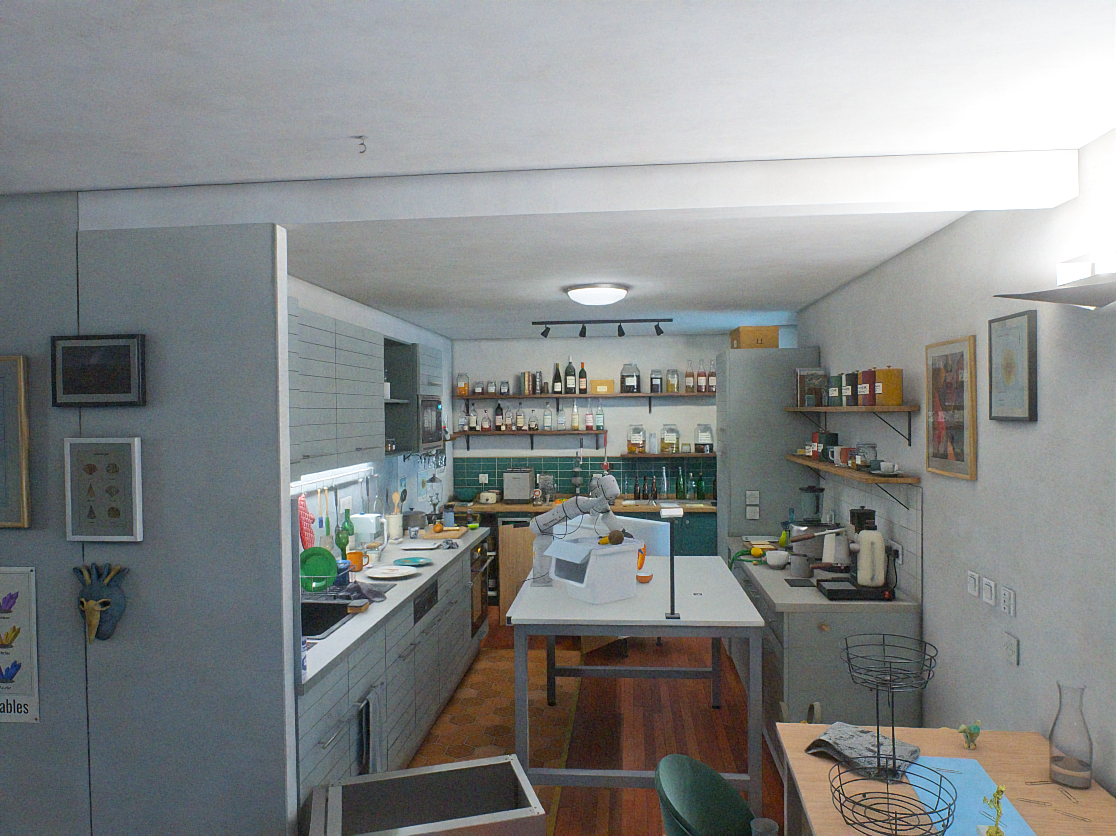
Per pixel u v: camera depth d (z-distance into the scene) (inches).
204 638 89.75
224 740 89.71
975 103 67.52
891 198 81.41
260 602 89.00
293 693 90.96
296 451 113.78
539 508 257.21
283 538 88.91
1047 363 86.21
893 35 55.02
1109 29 54.10
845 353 167.61
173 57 57.05
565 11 51.36
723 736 155.12
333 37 54.47
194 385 89.39
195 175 85.44
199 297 89.17
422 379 193.07
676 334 274.31
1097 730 77.18
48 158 78.84
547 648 172.50
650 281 160.50
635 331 262.24
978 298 103.23
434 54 57.35
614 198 84.28
